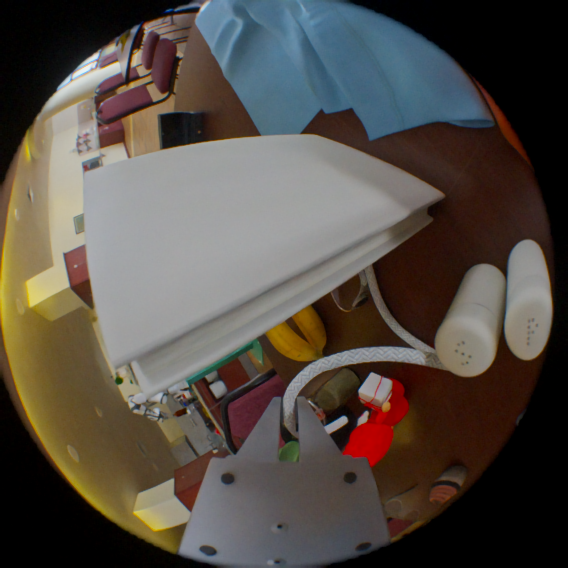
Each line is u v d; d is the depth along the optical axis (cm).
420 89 10.7
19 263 221.5
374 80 13.6
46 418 149.5
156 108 268.2
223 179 10.6
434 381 21.1
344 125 19.0
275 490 7.7
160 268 6.1
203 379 329.3
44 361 219.0
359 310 27.2
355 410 35.4
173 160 12.5
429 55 7.8
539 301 5.4
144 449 441.6
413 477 27.8
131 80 132.9
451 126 11.7
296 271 6.7
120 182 10.1
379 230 9.0
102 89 124.7
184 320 5.1
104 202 8.6
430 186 15.1
